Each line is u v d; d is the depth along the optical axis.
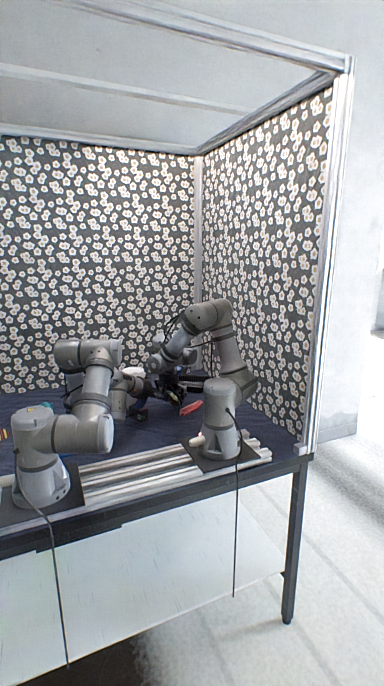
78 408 0.821
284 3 1.627
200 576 1.205
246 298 1.358
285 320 1.153
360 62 1.856
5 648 0.988
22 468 0.799
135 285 1.617
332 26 1.746
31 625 1.048
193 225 1.657
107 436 0.797
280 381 1.213
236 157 1.319
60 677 1.116
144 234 1.577
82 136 1.370
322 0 1.694
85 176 1.428
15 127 1.274
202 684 1.099
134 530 1.400
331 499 1.908
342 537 1.658
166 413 1.342
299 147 1.012
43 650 0.983
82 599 1.126
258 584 1.426
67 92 1.382
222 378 1.023
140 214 1.549
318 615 1.306
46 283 1.466
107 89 0.989
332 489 1.987
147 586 1.169
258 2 1.581
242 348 1.425
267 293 1.229
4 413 1.340
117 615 1.077
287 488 1.995
